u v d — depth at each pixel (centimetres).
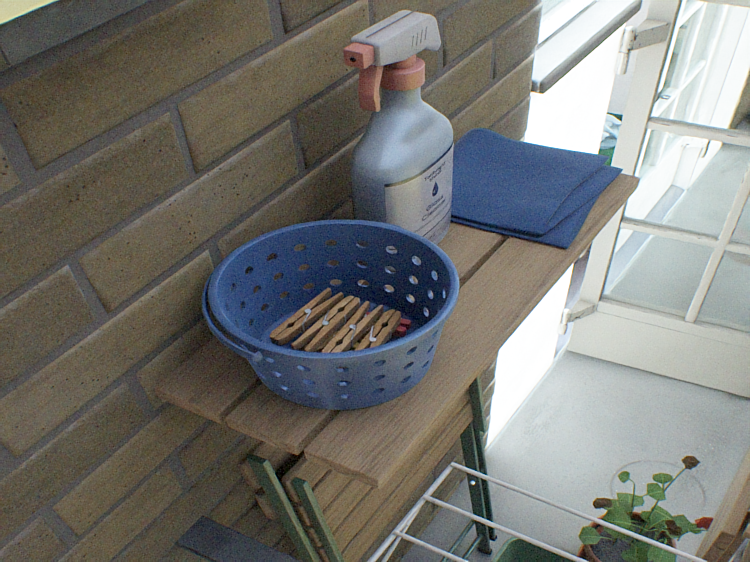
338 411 67.8
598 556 155.9
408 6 74.5
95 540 72.0
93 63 48.7
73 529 68.7
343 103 72.9
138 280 61.0
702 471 182.1
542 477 182.1
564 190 84.7
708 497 177.2
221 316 60.8
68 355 58.5
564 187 85.1
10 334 53.0
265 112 64.2
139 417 69.1
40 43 39.2
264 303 71.1
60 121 48.7
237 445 86.3
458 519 174.9
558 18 115.6
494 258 79.6
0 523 60.6
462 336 72.0
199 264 66.3
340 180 78.6
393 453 63.0
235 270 66.4
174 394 68.0
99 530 71.8
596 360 207.2
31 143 47.7
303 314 68.8
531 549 150.2
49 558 67.5
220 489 87.3
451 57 85.9
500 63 96.8
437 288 67.0
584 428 191.7
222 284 64.6
